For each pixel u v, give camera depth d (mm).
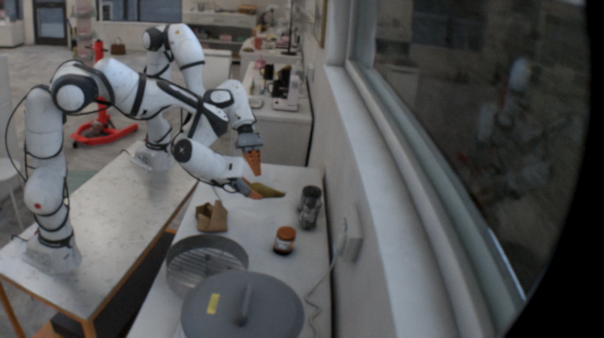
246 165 1659
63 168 1118
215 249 1103
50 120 995
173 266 1060
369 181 820
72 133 4004
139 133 4034
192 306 712
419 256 541
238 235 1197
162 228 1404
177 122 4317
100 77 974
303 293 911
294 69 3263
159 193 1628
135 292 1571
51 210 1002
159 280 1001
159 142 1783
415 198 709
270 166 1641
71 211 1477
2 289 1171
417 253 551
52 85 947
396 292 472
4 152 2745
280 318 656
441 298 427
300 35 3748
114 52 7419
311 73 2503
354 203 946
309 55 2952
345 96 1416
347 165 1126
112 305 1483
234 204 1375
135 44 7726
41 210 983
